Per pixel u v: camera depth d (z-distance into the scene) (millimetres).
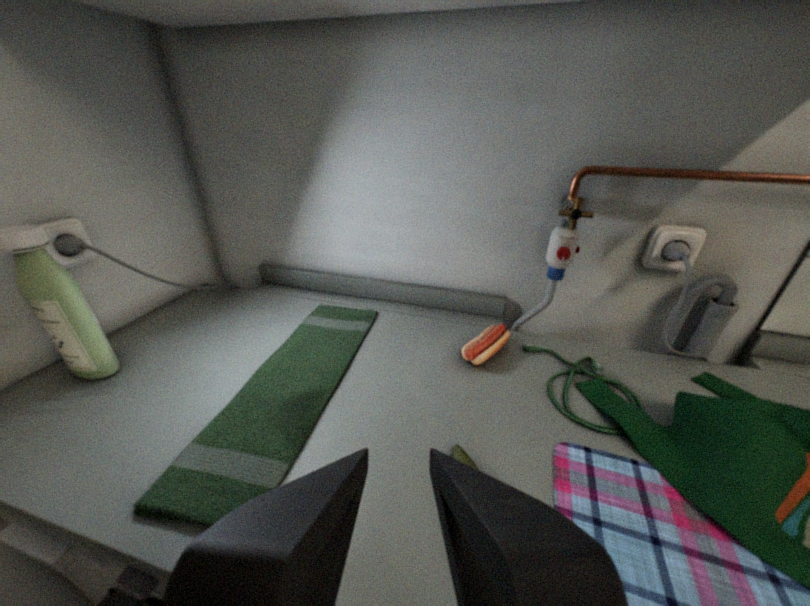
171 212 804
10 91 522
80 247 591
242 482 412
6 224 539
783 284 606
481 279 764
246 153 779
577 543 63
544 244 689
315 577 90
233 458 441
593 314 730
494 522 72
